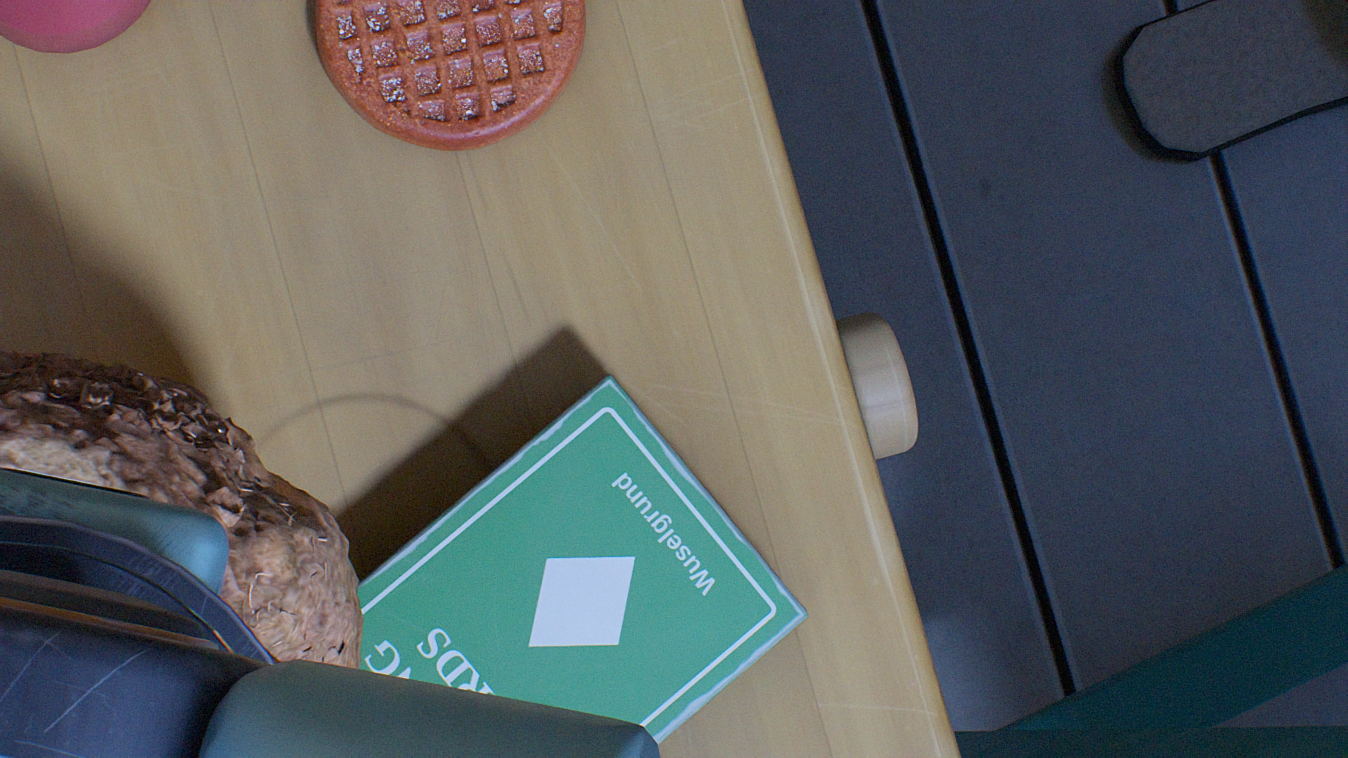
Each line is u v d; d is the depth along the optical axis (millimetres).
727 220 724
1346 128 1528
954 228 1506
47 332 708
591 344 718
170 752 284
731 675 694
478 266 718
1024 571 1491
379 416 712
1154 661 1283
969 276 1504
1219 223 1517
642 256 721
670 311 721
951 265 1504
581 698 690
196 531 399
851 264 1499
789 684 714
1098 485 1498
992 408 1499
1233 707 1282
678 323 720
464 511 693
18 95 713
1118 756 985
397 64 713
